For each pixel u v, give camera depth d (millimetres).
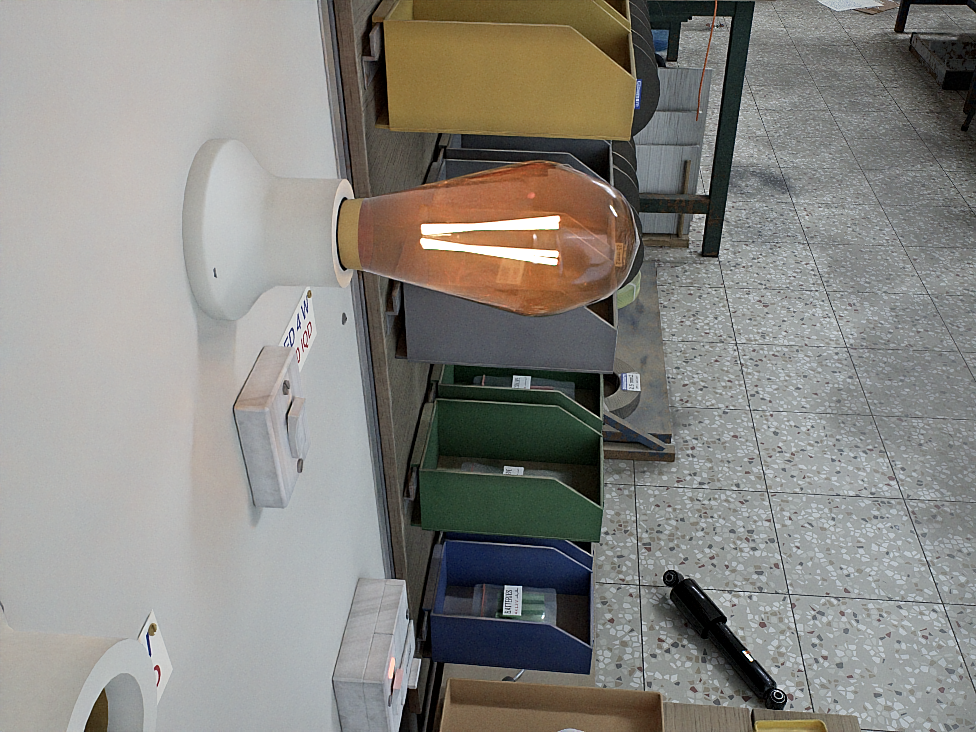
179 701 362
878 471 2210
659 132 2936
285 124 464
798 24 5048
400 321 789
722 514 2105
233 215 355
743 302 2816
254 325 430
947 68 4201
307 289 512
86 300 280
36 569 260
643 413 2300
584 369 753
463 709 894
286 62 461
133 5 302
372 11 636
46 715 179
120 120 297
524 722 881
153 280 325
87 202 279
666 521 2090
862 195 3380
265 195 362
